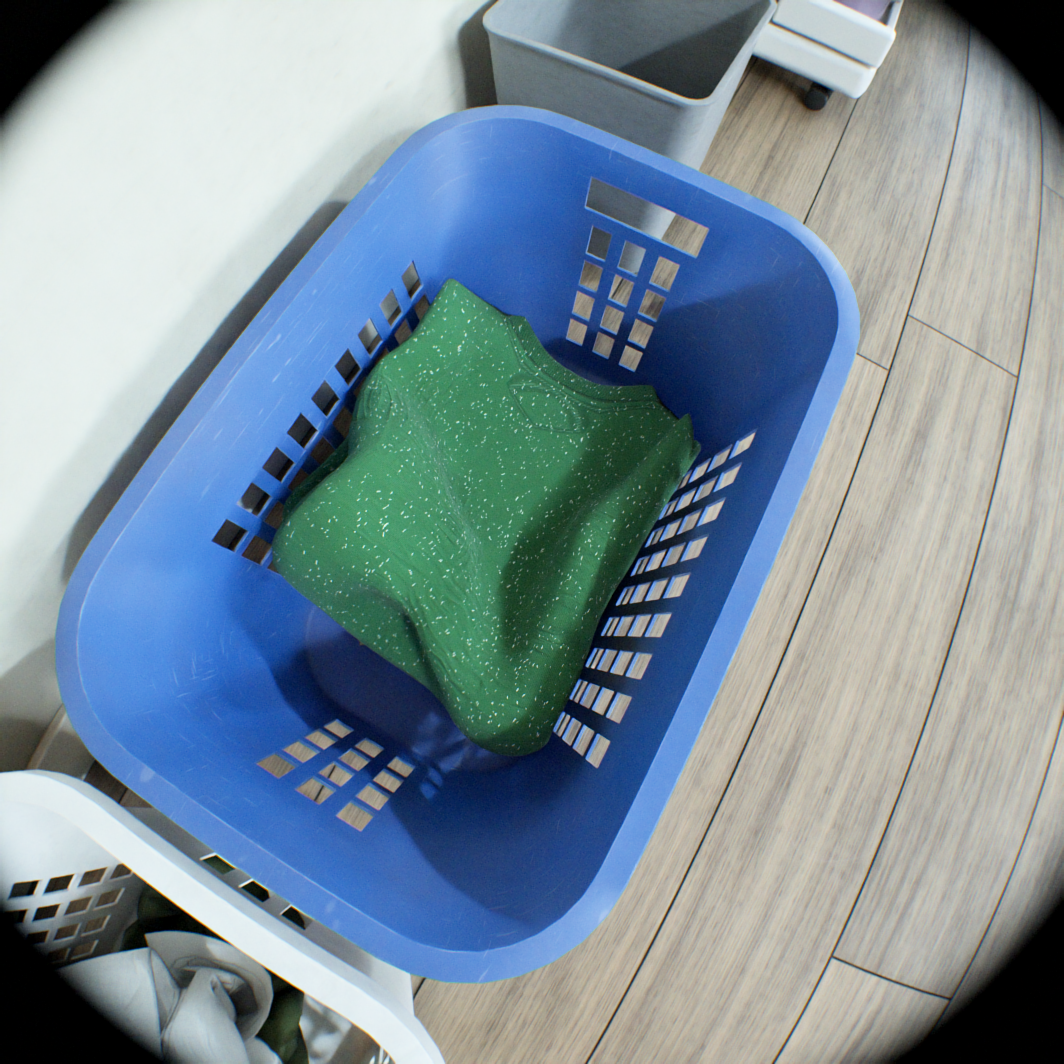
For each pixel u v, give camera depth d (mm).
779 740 577
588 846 330
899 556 634
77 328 341
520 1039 492
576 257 552
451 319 497
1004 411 692
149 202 344
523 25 546
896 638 608
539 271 588
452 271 558
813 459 372
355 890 307
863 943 520
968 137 841
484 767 560
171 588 404
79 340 347
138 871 292
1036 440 683
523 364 542
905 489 657
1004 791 562
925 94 867
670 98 464
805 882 538
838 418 681
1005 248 772
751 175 786
